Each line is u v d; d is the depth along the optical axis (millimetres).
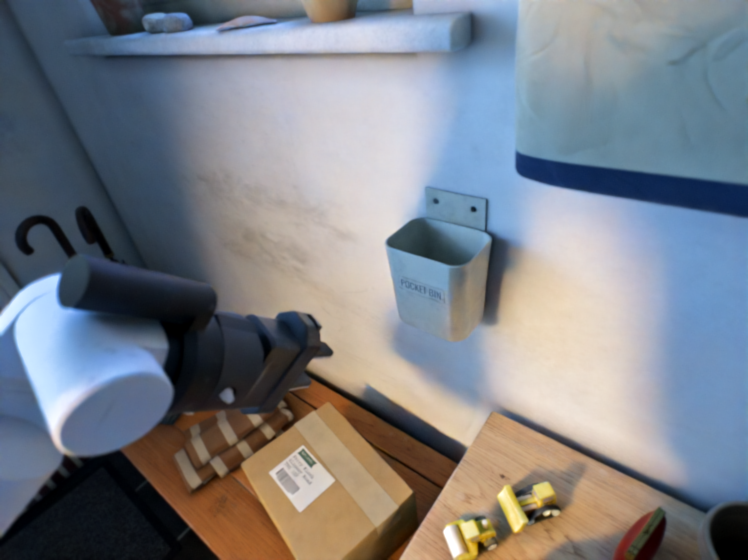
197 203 1035
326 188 709
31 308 279
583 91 305
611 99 298
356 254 754
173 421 1028
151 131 984
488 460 641
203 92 779
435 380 810
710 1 241
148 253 1474
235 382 352
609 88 295
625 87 289
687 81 267
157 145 1003
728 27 243
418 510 807
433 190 571
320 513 695
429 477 856
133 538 1277
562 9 286
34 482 280
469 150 510
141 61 853
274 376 419
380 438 941
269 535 801
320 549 651
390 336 825
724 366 458
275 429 961
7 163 1193
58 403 236
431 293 545
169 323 324
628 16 267
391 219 653
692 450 539
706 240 405
